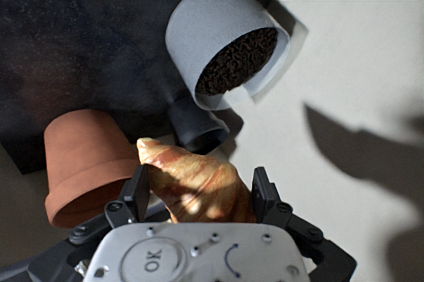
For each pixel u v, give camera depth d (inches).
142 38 14.48
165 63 17.08
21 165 18.39
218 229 5.22
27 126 15.65
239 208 7.61
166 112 22.13
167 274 4.15
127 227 5.17
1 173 19.61
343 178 16.67
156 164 7.59
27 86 13.40
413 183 13.36
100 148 15.17
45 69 13.10
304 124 18.01
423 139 12.45
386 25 12.36
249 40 14.34
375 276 16.79
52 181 14.69
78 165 14.31
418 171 13.01
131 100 18.50
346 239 17.83
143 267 4.27
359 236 16.91
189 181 7.38
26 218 18.65
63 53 12.85
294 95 18.00
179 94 20.86
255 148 23.20
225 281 4.10
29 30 11.21
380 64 13.03
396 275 15.59
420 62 11.70
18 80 12.88
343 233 17.90
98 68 14.69
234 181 7.49
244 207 7.66
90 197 18.63
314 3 14.92
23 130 15.76
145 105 19.82
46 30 11.55
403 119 12.89
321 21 14.89
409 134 12.87
